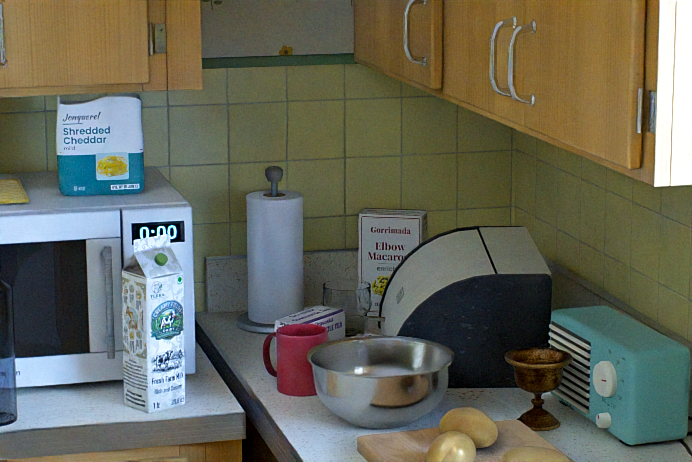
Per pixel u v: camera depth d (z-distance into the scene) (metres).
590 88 2.155
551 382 2.607
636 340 2.564
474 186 3.413
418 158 3.373
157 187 2.966
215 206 3.290
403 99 3.342
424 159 3.376
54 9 2.809
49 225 2.760
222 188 3.287
